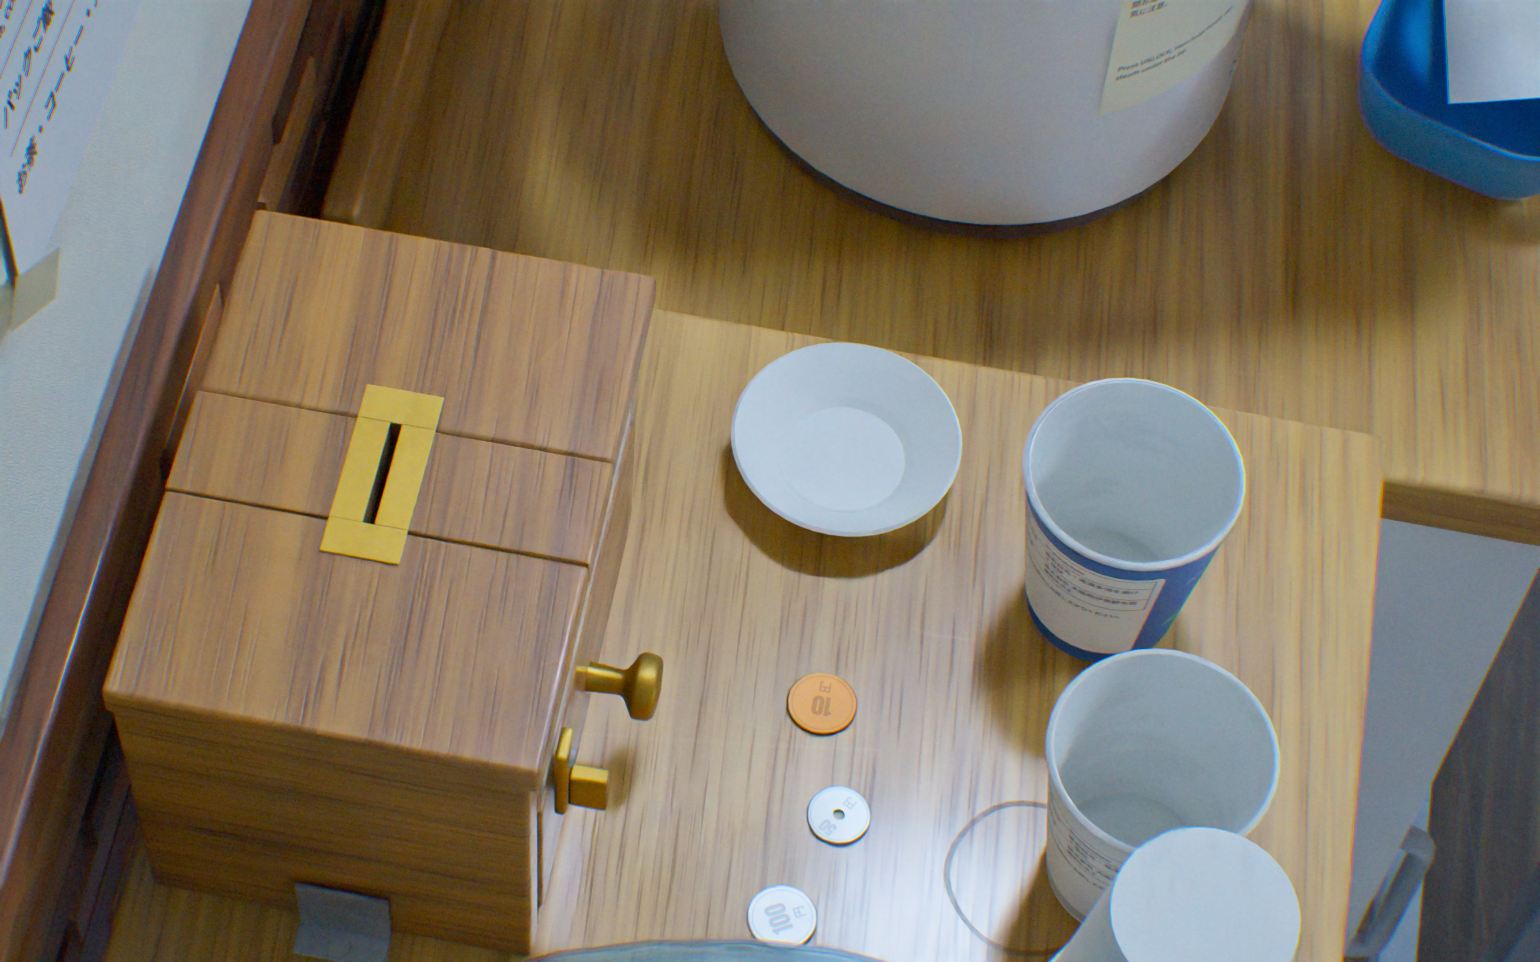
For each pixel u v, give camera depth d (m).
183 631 0.926
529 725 0.914
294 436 0.964
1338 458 1.137
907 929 1.031
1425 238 1.256
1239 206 1.261
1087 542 1.108
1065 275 1.239
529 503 0.954
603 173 1.257
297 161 1.189
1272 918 0.834
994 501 1.122
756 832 1.048
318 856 0.986
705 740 1.066
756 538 1.110
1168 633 1.095
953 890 1.039
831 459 1.123
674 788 1.056
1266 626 1.098
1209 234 1.252
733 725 1.070
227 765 0.946
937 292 1.232
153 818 0.987
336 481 0.956
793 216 1.249
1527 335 1.232
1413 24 1.301
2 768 0.938
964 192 1.207
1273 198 1.264
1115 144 1.196
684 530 1.110
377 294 0.994
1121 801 1.054
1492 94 1.249
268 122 1.099
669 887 1.036
